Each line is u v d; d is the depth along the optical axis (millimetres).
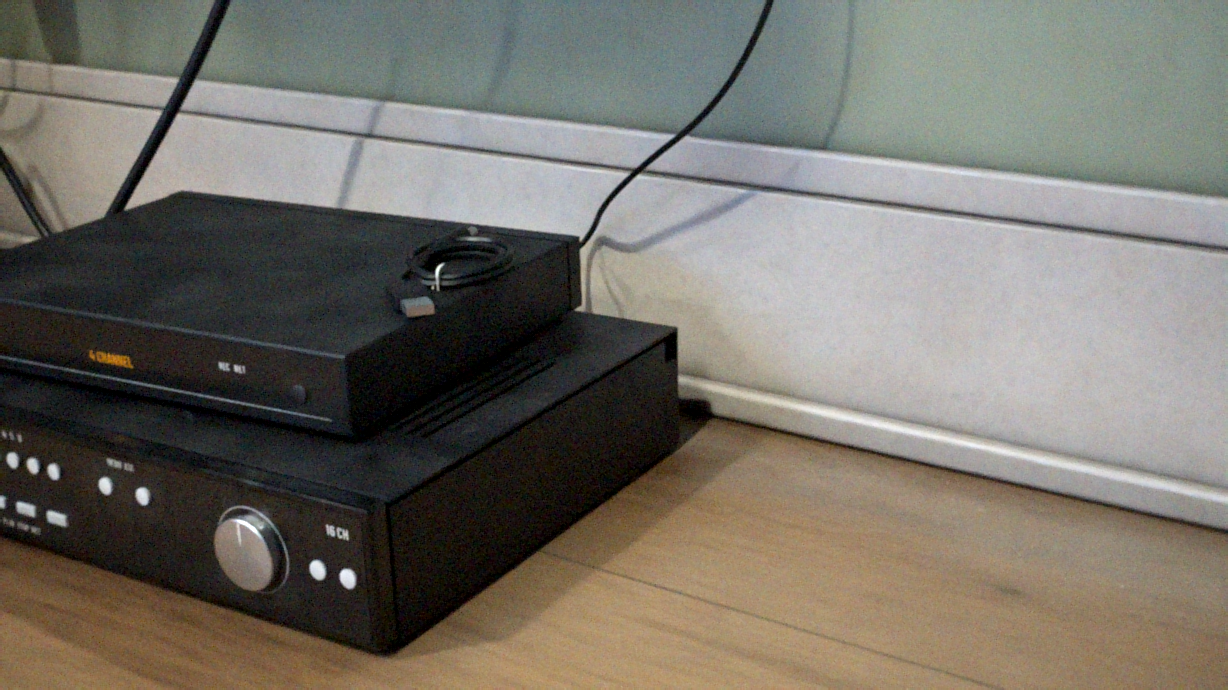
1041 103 713
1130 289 698
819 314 795
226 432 669
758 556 688
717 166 811
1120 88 690
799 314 801
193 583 657
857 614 638
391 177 937
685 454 795
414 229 814
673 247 834
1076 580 659
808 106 781
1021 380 741
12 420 690
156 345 684
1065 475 730
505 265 731
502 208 894
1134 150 695
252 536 620
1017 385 743
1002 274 731
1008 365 743
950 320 754
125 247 798
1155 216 689
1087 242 704
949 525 711
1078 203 707
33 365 726
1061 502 730
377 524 596
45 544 704
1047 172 721
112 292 726
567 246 785
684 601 653
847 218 770
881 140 764
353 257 768
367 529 594
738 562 684
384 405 663
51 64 1107
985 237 731
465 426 668
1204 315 683
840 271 780
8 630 645
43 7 1104
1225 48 660
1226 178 675
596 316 800
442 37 903
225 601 650
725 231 813
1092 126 702
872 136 766
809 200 779
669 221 831
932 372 767
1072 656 603
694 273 831
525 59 874
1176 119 680
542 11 858
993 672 594
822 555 688
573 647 621
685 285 837
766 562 683
